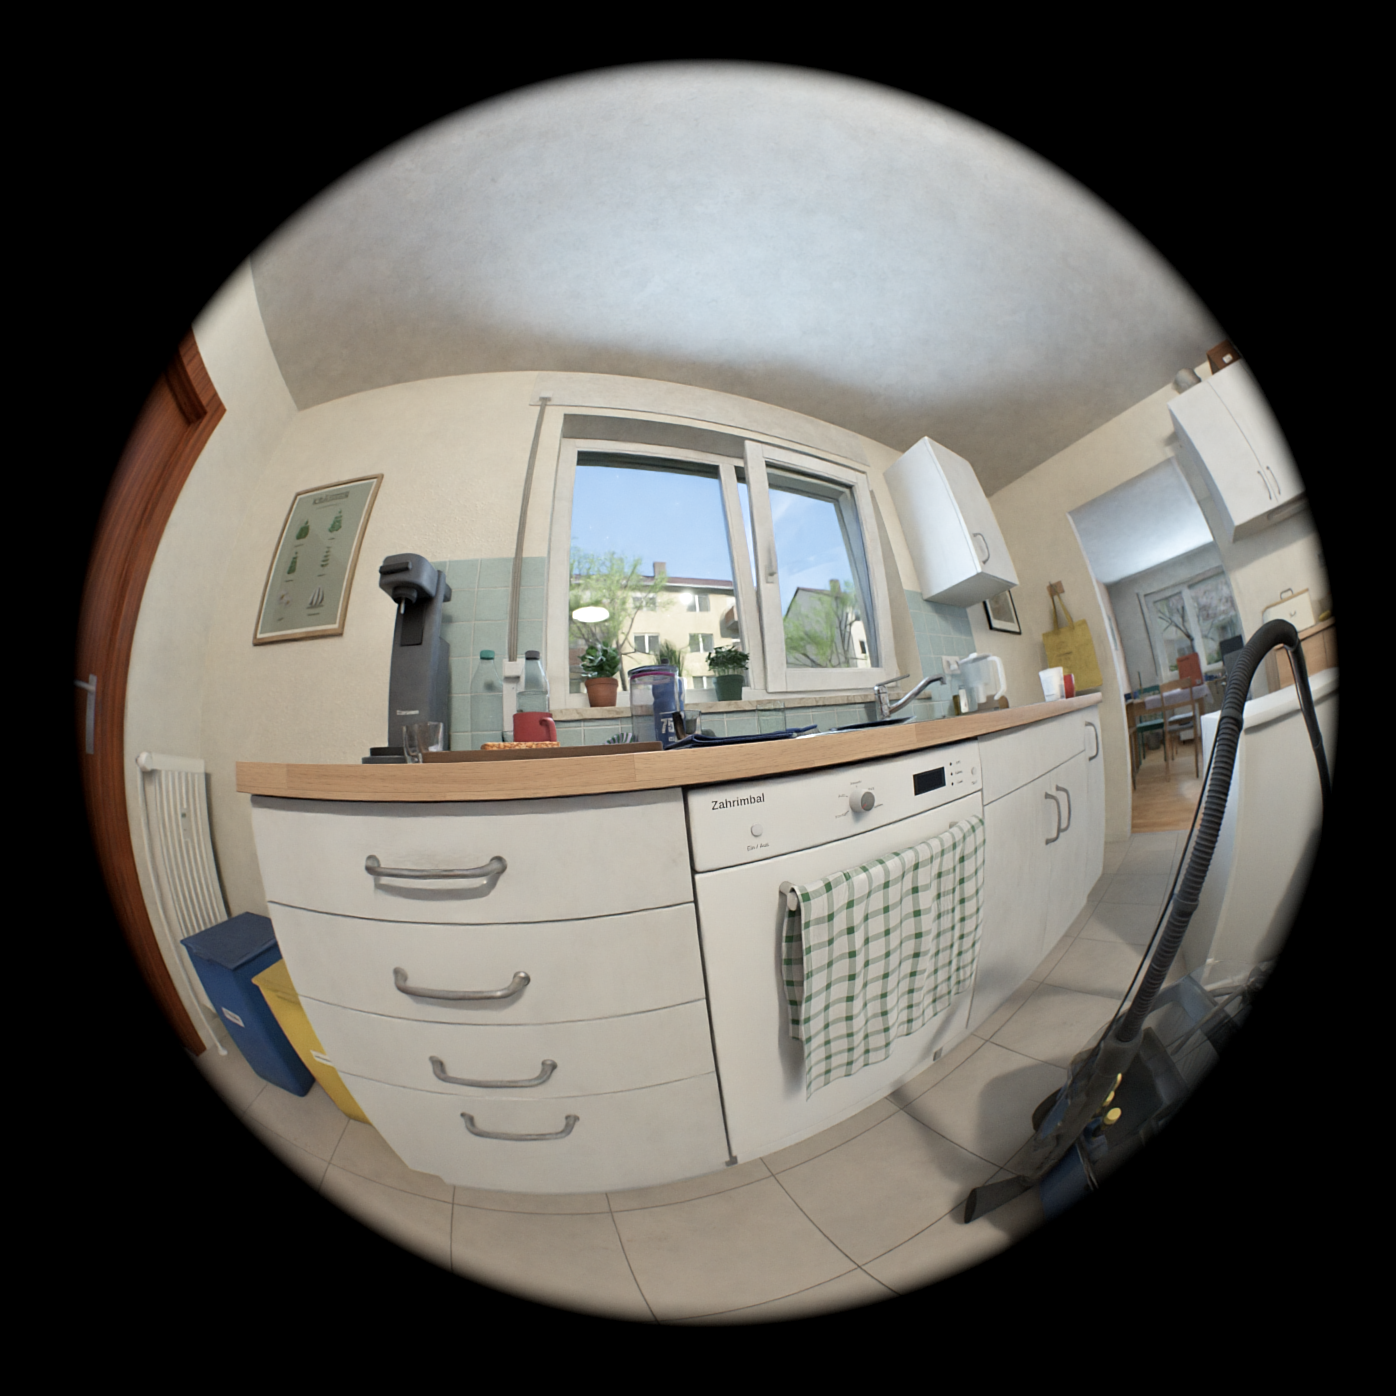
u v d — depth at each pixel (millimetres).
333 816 289
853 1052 363
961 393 1251
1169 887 618
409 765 319
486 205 319
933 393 1295
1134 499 1586
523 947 339
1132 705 1935
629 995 364
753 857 444
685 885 415
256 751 592
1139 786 1859
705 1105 346
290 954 209
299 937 225
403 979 265
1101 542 2401
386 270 376
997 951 584
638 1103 322
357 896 280
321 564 746
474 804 357
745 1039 391
